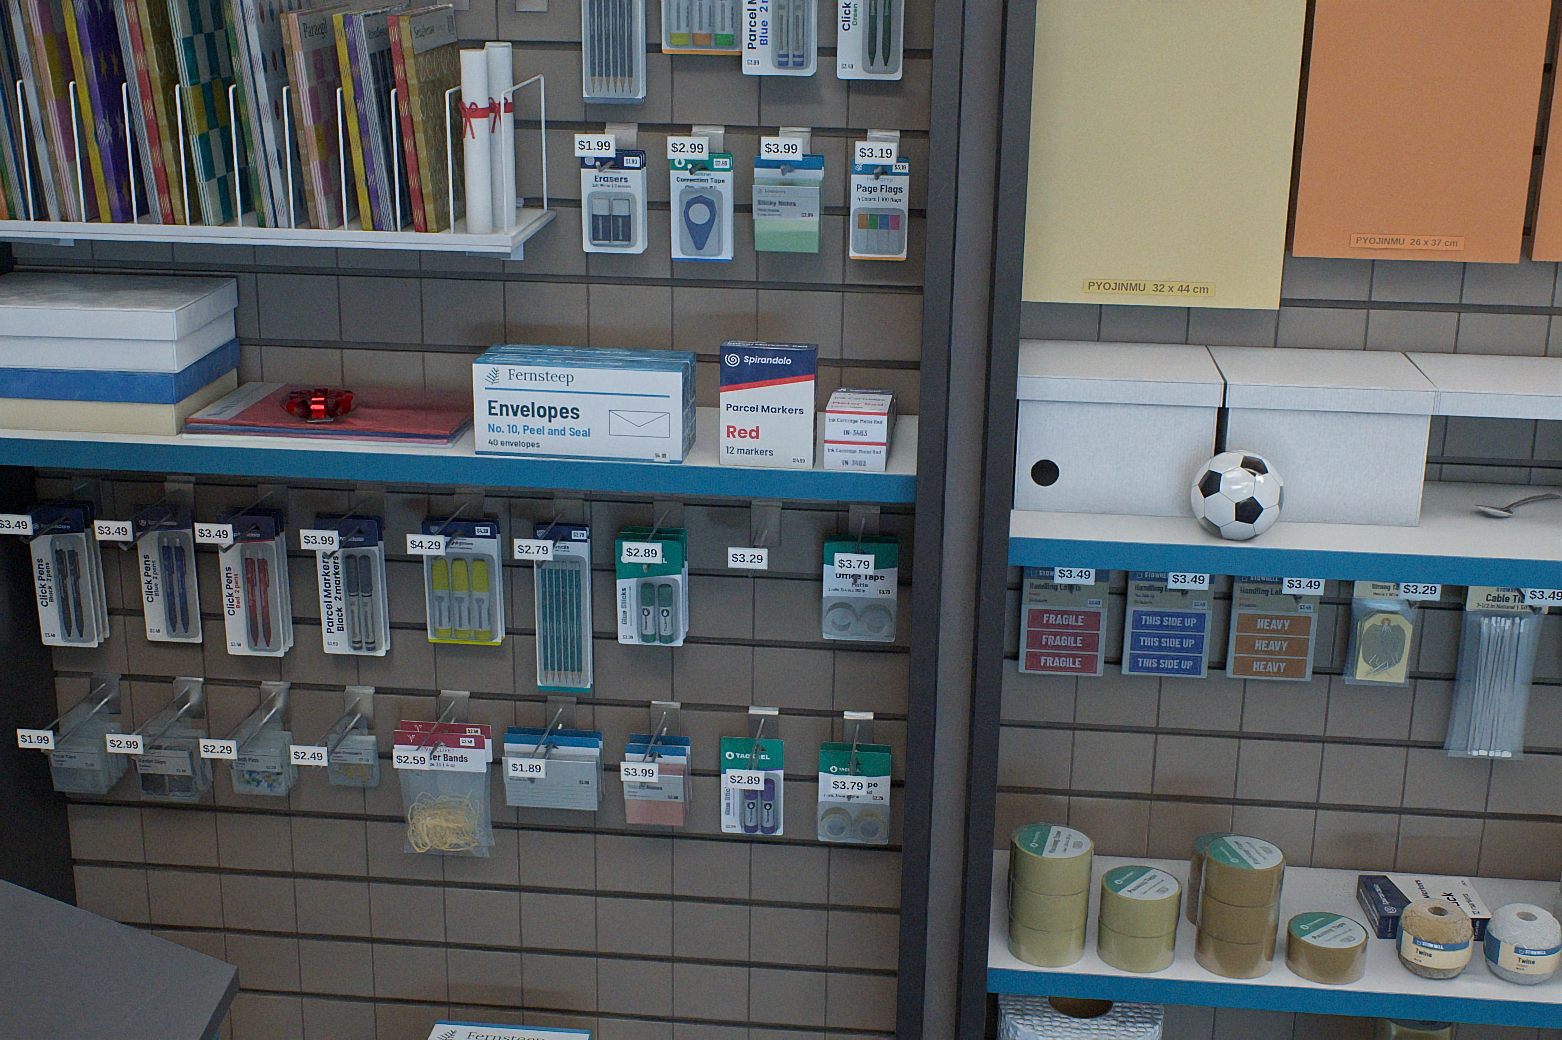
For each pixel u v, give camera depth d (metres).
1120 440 2.333
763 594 2.660
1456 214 2.359
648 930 2.825
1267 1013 2.769
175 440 2.389
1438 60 2.310
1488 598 2.497
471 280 2.573
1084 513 2.364
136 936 0.971
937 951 2.814
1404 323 2.473
